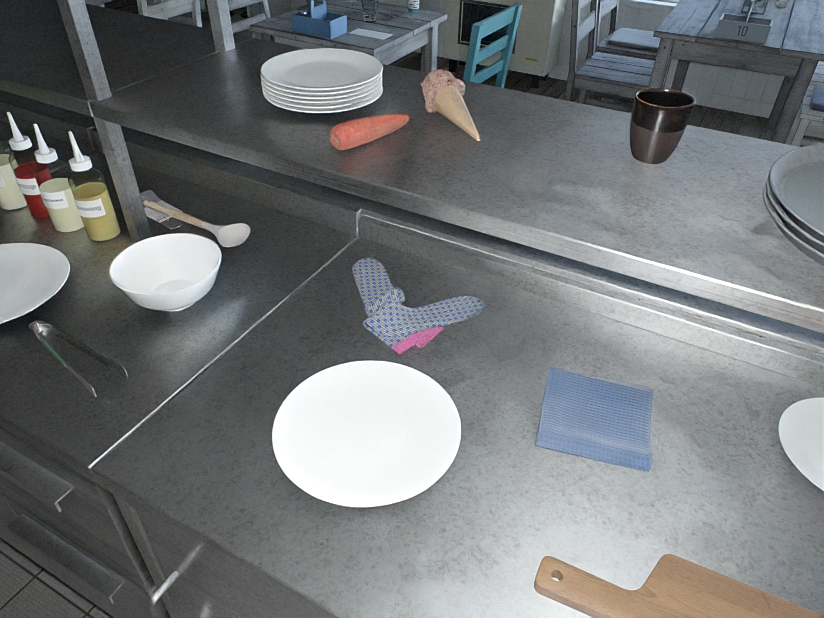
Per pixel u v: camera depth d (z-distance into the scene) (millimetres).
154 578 1073
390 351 1066
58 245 1300
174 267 1207
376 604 733
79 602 1638
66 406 962
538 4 4208
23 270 1218
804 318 700
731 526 818
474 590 748
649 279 766
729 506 841
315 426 927
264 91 1091
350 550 785
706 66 4193
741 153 984
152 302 1074
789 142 3488
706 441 925
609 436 922
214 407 964
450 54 4705
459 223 861
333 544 791
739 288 718
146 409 959
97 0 3753
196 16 3827
